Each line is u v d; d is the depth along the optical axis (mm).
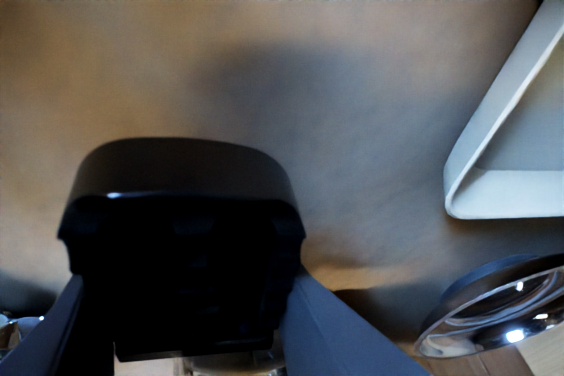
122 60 94
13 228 134
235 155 74
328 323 86
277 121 118
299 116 118
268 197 69
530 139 142
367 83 113
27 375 68
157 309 106
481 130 118
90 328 91
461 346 303
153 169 65
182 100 106
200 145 73
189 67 99
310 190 147
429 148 140
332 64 105
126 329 103
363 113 121
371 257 201
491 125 112
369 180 149
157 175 64
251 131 119
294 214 77
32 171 116
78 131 108
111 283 85
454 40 106
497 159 148
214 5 88
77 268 74
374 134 130
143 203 67
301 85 109
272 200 71
